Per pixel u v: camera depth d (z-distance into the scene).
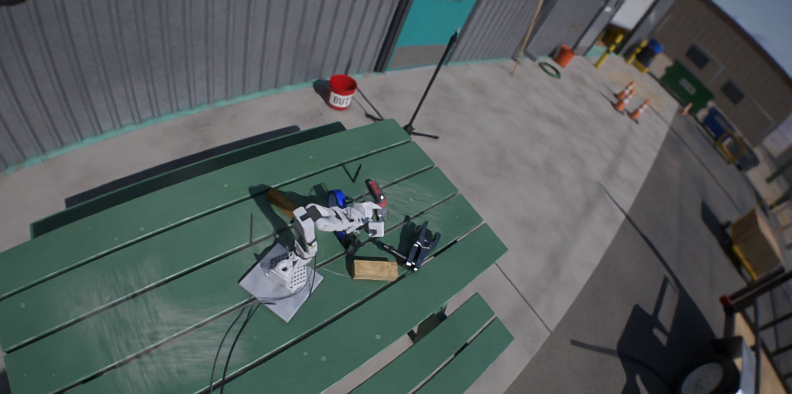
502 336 1.274
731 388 1.373
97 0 1.129
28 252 0.613
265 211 0.950
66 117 1.415
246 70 2.073
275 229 0.927
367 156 1.218
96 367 0.554
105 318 0.623
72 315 0.591
